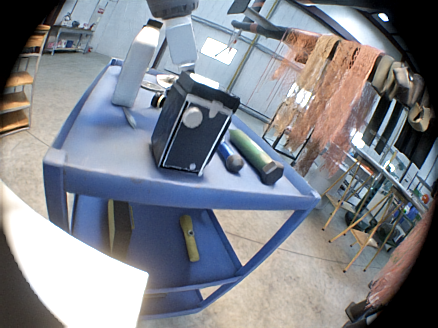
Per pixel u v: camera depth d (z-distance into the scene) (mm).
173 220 685
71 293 75
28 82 1010
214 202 278
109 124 339
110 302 87
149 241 558
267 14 5625
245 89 7053
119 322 78
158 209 696
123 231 387
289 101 1878
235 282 569
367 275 1702
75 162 216
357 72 1272
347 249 2089
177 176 307
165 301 667
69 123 248
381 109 1343
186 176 318
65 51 4531
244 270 549
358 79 1230
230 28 6063
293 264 1493
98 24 5343
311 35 1737
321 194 2626
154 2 264
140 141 342
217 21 5955
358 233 1791
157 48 6414
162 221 656
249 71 6753
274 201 341
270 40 6172
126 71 393
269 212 2081
